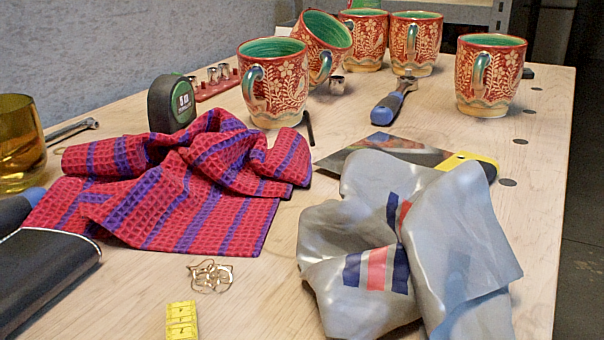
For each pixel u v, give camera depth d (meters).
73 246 0.387
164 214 0.452
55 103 0.716
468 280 0.329
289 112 0.648
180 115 0.652
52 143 0.619
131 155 0.505
